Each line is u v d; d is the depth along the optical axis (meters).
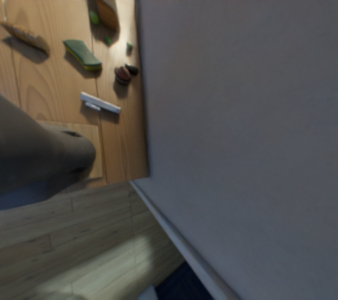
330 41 0.083
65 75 0.308
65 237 0.874
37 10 0.273
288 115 0.106
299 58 0.097
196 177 0.228
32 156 0.067
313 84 0.092
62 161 0.179
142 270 1.300
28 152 0.063
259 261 0.139
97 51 0.351
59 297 0.863
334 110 0.085
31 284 0.772
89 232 0.970
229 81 0.152
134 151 0.435
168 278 1.517
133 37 0.419
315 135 0.093
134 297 1.247
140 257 1.277
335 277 0.091
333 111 0.085
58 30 0.297
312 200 0.098
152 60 0.366
